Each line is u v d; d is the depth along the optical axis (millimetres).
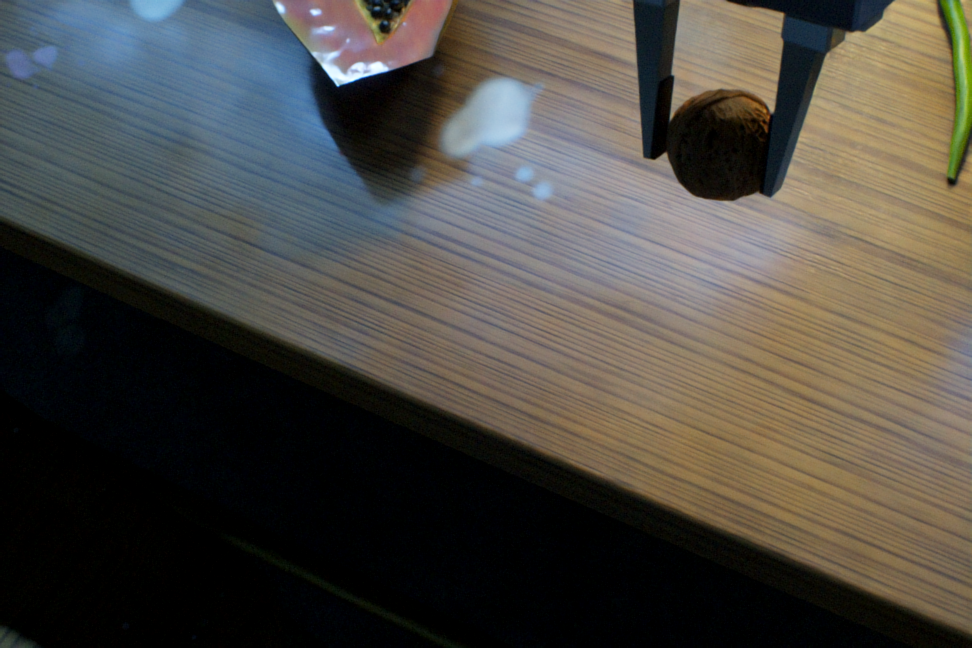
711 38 883
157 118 915
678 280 822
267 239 868
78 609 1082
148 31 944
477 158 871
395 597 1513
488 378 814
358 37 854
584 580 1741
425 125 885
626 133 864
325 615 1766
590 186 853
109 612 1078
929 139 836
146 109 919
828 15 607
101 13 956
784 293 810
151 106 919
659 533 798
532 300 829
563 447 792
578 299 826
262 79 915
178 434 1888
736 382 793
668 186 846
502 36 904
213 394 1904
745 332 804
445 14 852
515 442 797
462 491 1806
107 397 1923
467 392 812
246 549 1560
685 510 769
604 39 893
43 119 927
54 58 946
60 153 914
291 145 892
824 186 833
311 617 1767
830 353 792
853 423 775
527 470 815
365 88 902
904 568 740
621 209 845
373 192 871
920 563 740
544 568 1753
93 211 893
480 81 893
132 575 1087
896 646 1658
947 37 862
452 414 809
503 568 1760
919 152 834
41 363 1957
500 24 908
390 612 1507
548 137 870
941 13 869
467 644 1482
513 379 811
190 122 910
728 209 835
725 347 802
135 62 935
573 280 831
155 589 1080
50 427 1146
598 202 848
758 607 1699
